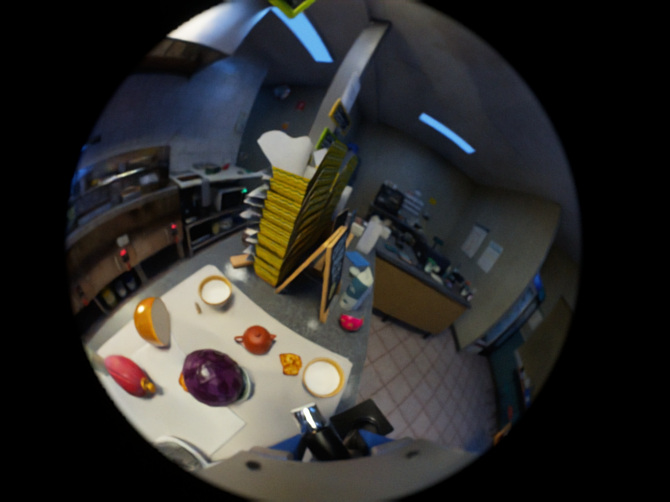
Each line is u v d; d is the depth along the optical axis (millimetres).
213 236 1644
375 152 3316
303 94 2044
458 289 1367
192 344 254
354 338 506
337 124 791
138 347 116
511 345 837
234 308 422
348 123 936
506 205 1352
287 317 490
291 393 273
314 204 435
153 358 136
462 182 2702
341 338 491
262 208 427
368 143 3268
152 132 503
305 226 476
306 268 750
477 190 2432
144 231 645
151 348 151
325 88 1882
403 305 1465
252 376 274
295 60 1068
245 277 553
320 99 2030
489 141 883
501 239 1434
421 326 1499
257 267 548
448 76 462
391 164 3311
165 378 122
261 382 271
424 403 773
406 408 748
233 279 519
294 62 1127
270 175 387
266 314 459
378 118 2776
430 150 2748
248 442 105
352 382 352
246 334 321
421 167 3045
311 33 429
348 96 674
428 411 669
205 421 100
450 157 2454
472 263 2141
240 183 3409
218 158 1690
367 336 530
